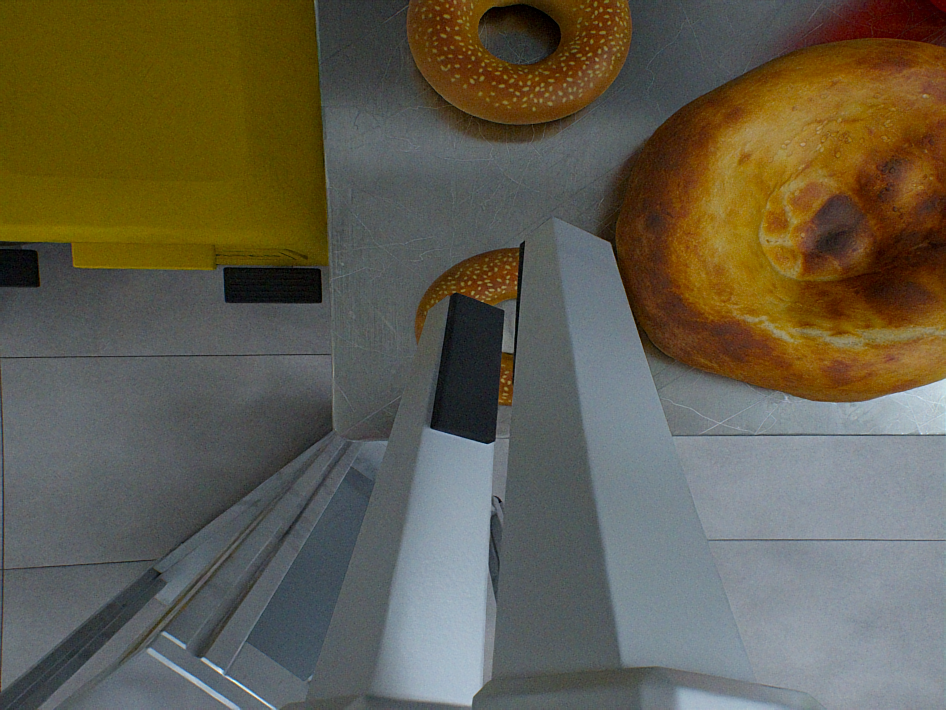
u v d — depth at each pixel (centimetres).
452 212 36.8
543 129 36.9
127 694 33.2
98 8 59.1
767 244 36.1
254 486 126.4
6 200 60.0
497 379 10.8
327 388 126.2
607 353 8.0
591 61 33.6
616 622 5.3
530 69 33.6
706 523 133.1
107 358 123.1
